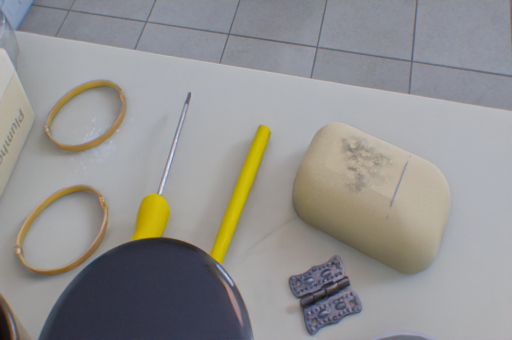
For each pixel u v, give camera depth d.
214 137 0.383
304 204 0.333
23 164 0.384
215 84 0.408
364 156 0.329
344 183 0.321
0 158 0.362
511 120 0.370
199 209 0.354
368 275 0.322
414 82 1.589
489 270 0.318
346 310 0.310
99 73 0.423
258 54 1.695
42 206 0.360
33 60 0.436
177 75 0.416
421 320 0.306
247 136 0.381
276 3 1.807
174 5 1.841
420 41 1.669
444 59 1.625
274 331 0.309
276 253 0.334
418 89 1.574
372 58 1.649
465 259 0.322
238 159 0.372
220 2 1.831
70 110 0.406
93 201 0.363
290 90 0.399
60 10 1.874
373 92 0.392
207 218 0.350
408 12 1.737
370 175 0.322
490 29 1.672
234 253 0.336
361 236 0.320
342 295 0.315
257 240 0.339
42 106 0.410
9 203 0.368
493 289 0.312
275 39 1.722
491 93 1.546
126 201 0.361
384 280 0.320
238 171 0.367
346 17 1.747
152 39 1.766
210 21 1.787
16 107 0.374
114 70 0.424
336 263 0.325
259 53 1.697
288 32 1.733
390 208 0.311
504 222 0.332
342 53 1.669
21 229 0.349
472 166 0.354
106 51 0.435
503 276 0.315
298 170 0.338
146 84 0.413
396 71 1.616
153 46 1.749
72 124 0.399
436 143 0.366
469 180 0.349
